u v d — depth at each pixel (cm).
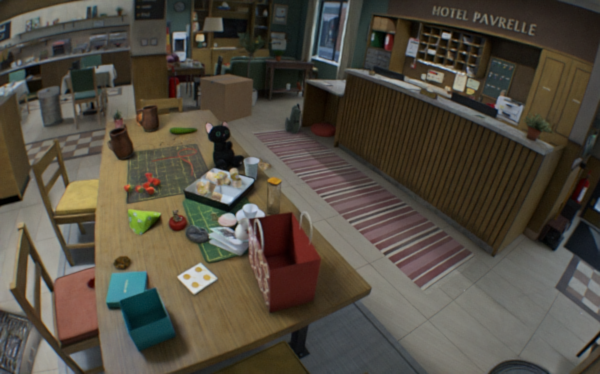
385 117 321.3
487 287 212.5
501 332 174.5
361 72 342.6
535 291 211.9
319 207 278.3
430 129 275.9
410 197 320.5
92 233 193.3
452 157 261.8
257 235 100.2
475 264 235.7
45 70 443.9
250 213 120.2
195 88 510.0
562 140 317.3
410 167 306.6
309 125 472.6
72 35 488.5
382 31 544.2
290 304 89.7
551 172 241.7
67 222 147.0
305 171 335.5
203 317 81.1
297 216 133.6
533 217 274.4
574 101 292.9
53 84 471.7
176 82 331.7
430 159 283.2
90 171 266.9
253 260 96.8
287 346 105.7
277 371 95.0
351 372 143.5
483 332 174.2
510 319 184.9
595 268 245.1
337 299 96.3
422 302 194.0
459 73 464.8
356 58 667.3
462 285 212.3
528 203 231.3
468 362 153.7
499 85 410.3
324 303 94.1
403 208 297.5
